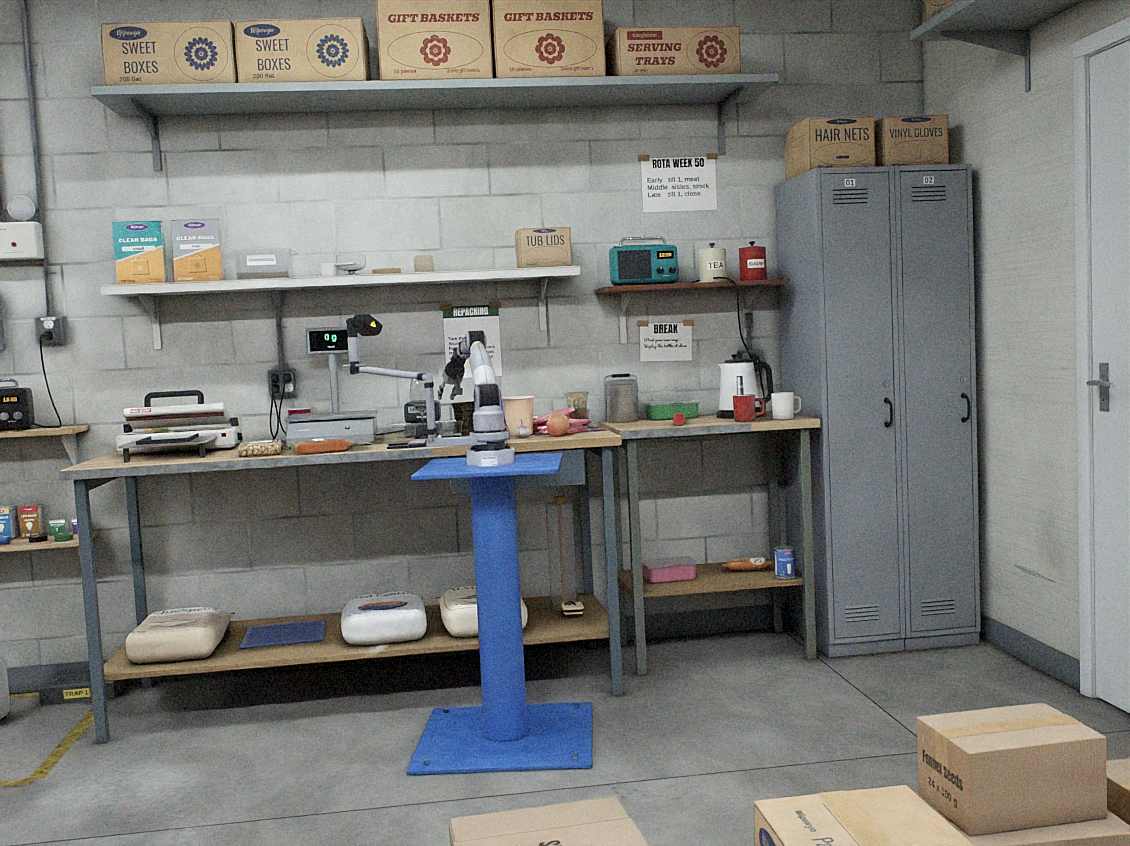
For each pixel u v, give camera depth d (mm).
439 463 3419
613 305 4313
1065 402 3565
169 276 4083
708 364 4382
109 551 4128
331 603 4253
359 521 4244
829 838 1818
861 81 4379
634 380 4223
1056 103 3516
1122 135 3202
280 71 3760
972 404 4059
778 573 4083
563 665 4129
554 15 3861
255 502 4186
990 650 4054
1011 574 3964
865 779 2966
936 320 4016
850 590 4049
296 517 4211
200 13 4028
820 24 4340
